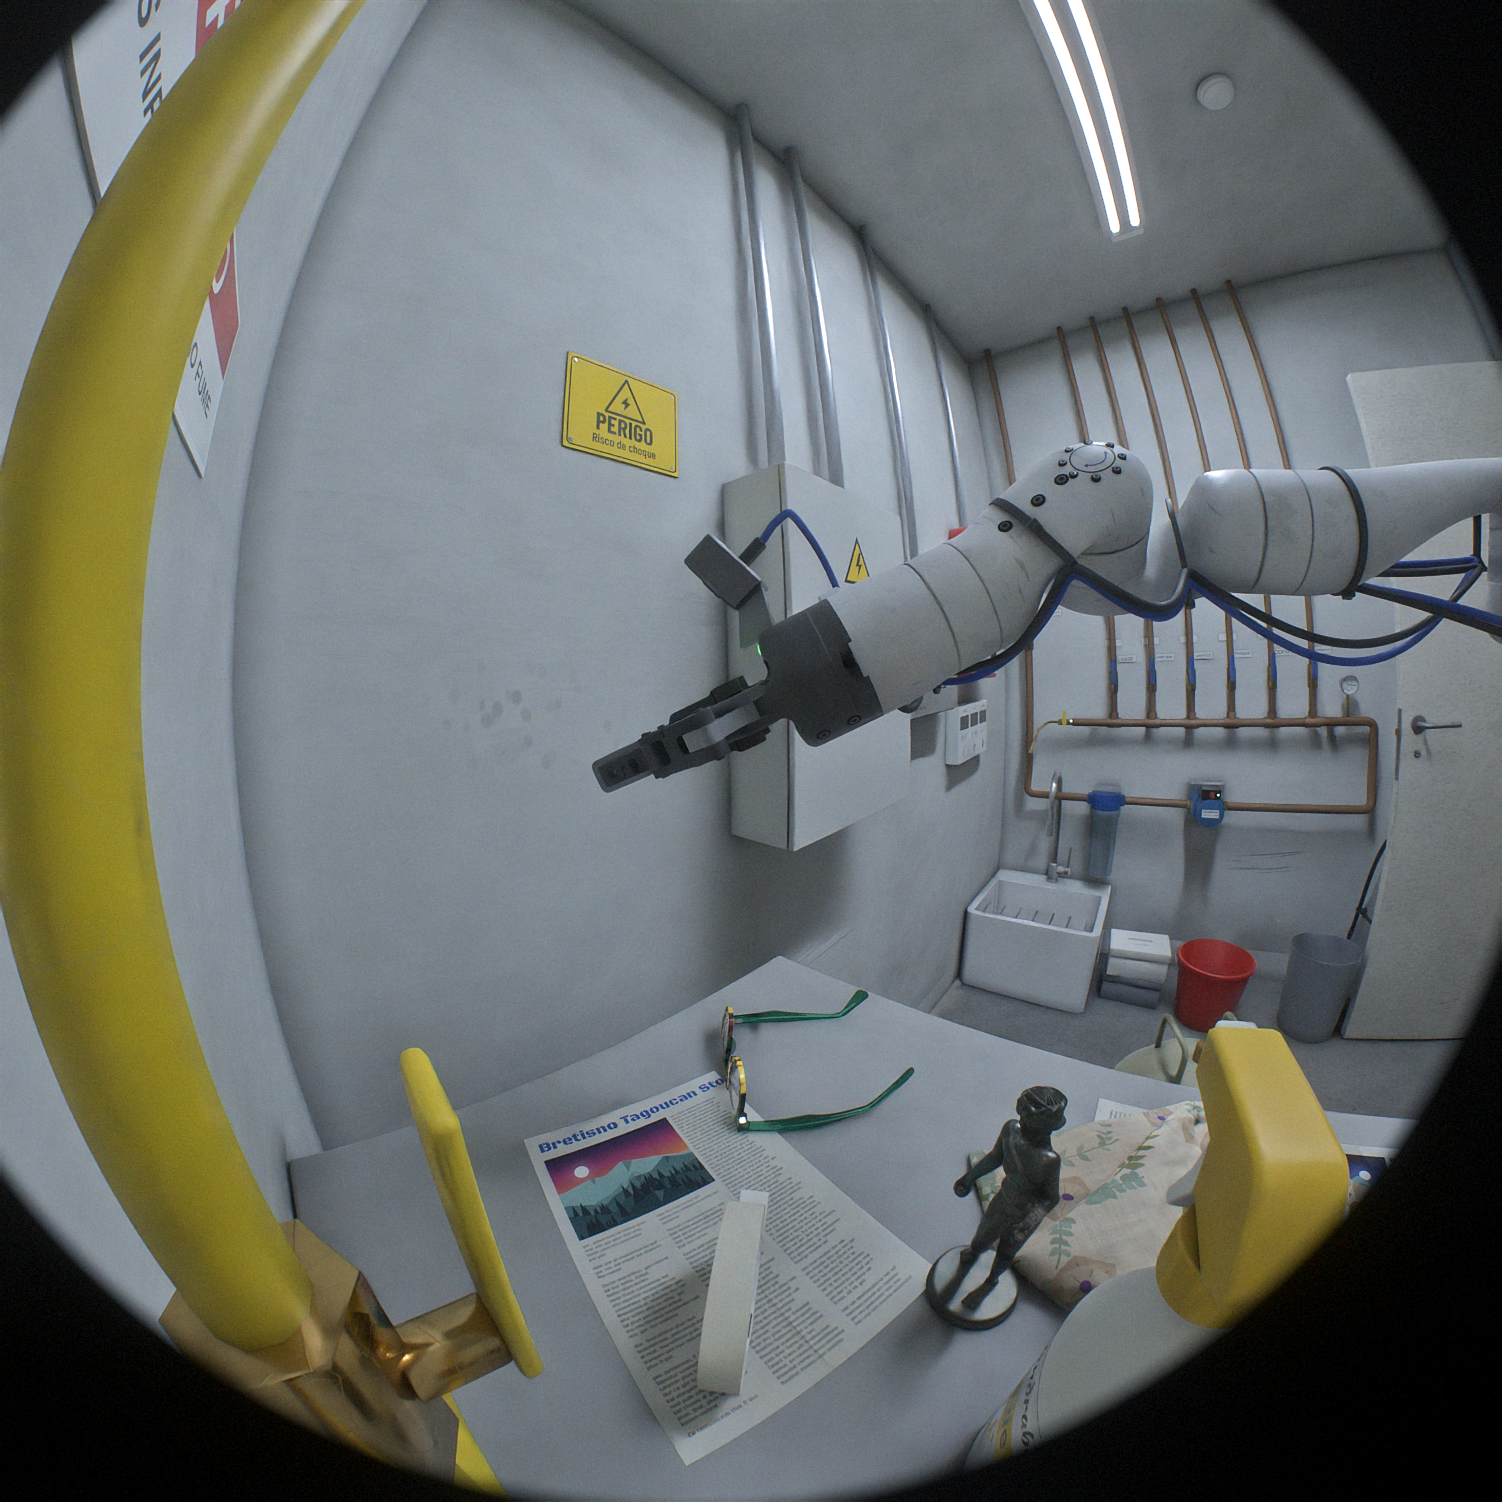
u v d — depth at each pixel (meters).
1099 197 0.950
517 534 0.581
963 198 1.127
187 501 0.197
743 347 0.886
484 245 0.542
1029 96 0.734
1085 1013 1.223
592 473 0.654
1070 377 1.646
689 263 0.802
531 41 0.562
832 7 0.617
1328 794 0.972
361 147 0.414
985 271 1.430
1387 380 0.624
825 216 1.208
